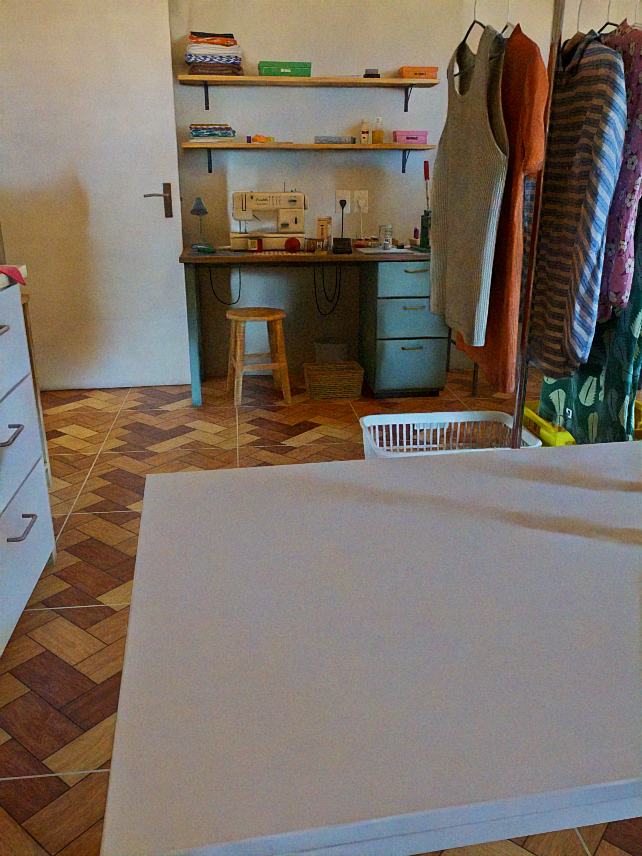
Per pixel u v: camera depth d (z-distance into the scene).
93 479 2.729
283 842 0.402
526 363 1.772
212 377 4.144
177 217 3.676
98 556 2.170
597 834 1.247
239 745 0.464
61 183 3.533
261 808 0.417
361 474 0.892
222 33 3.586
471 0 3.667
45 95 3.396
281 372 3.598
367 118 3.797
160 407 3.596
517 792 0.428
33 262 3.631
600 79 1.408
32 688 1.606
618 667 0.538
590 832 1.251
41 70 3.359
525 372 1.780
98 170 3.541
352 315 4.142
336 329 4.158
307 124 3.772
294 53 3.653
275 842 0.401
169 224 3.681
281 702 0.502
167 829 0.404
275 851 0.403
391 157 3.877
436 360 3.658
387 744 0.465
